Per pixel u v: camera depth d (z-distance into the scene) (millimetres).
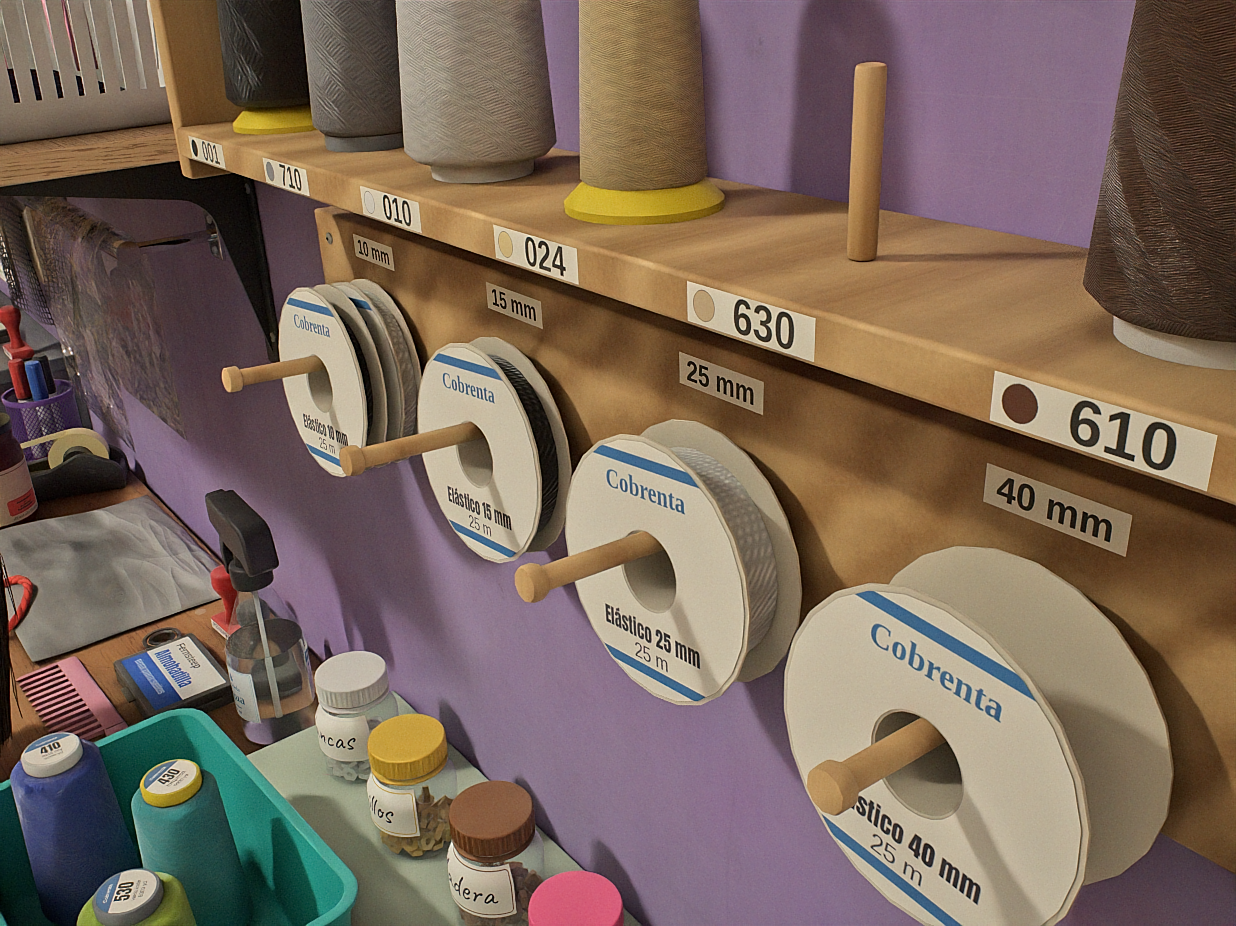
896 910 506
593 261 369
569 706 699
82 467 1364
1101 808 359
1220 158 228
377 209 480
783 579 454
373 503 856
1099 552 352
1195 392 237
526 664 729
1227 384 240
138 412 1361
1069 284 309
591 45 383
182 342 1133
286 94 609
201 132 633
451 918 707
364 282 699
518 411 549
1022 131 352
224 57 612
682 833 635
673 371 494
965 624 331
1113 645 343
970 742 339
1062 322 281
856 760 333
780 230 377
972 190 372
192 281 1051
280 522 1048
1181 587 333
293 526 1021
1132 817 351
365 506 871
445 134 455
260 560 860
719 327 329
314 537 985
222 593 1053
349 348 651
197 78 654
